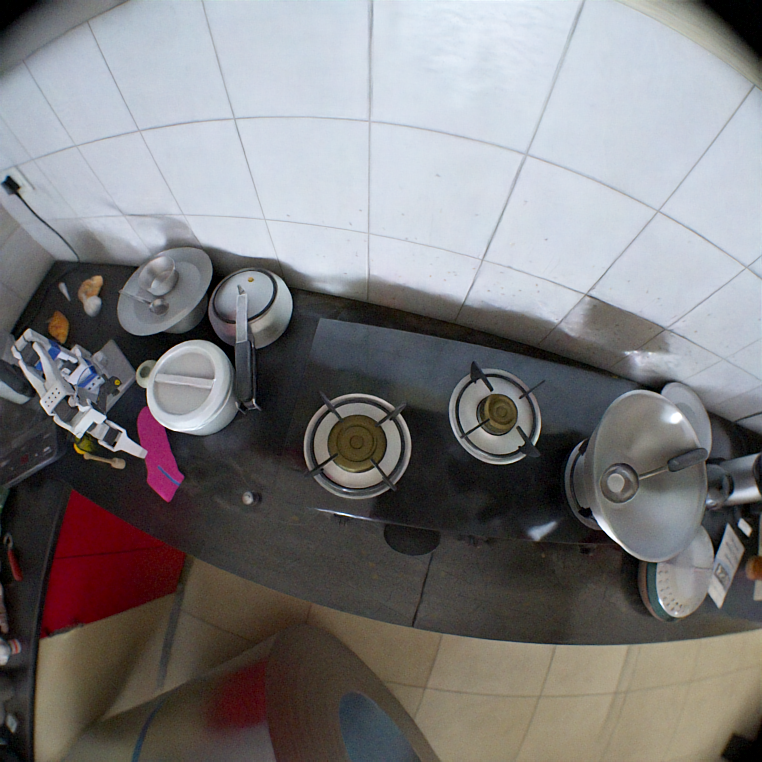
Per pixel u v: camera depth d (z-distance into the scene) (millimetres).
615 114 206
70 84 240
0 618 380
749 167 162
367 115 304
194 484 551
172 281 575
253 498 521
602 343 566
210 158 397
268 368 633
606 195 299
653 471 368
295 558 512
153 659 934
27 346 361
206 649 1106
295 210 483
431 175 367
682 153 201
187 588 1202
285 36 217
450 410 504
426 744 844
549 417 508
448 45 204
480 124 280
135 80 257
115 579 736
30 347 362
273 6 183
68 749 405
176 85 273
